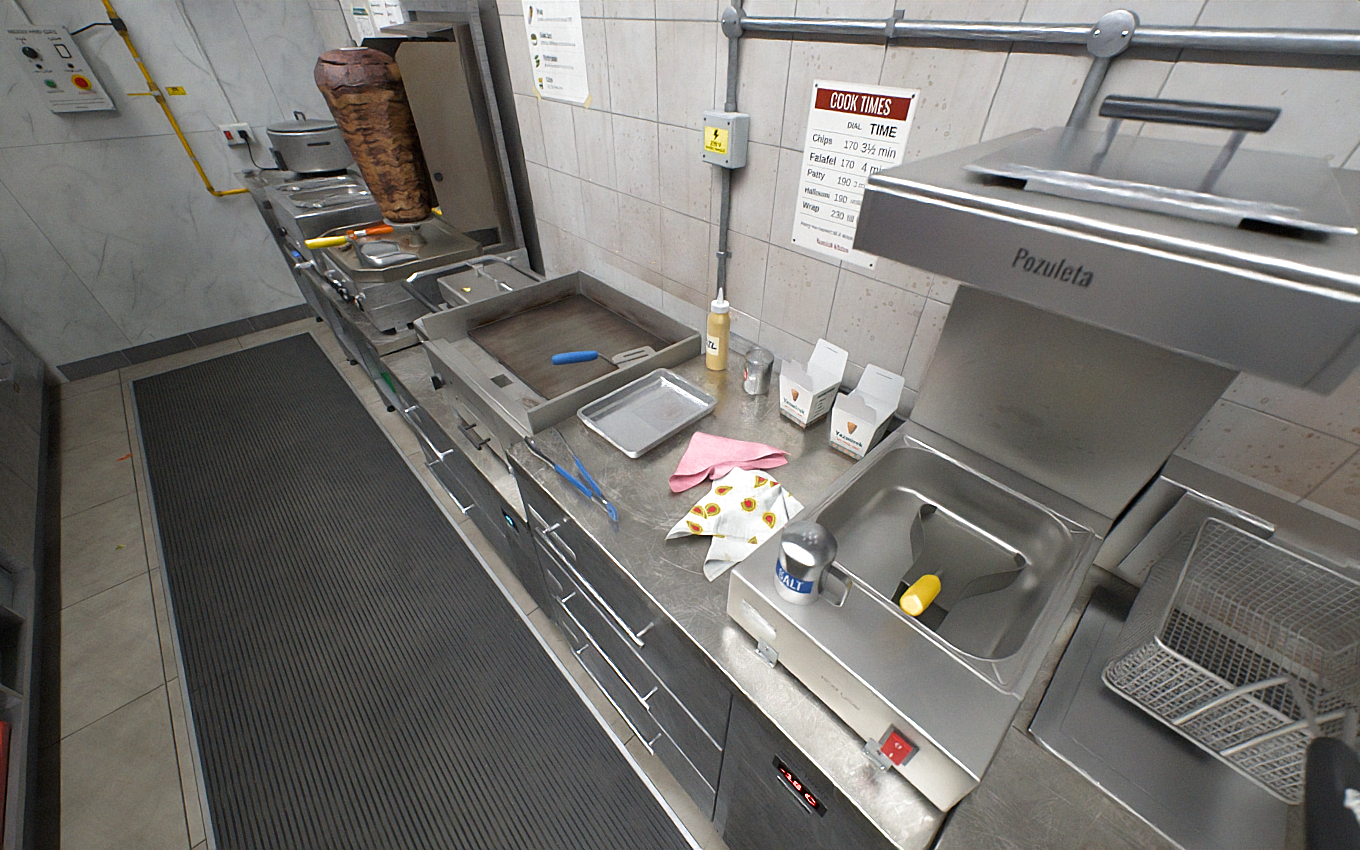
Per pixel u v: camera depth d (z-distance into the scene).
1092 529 0.757
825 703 0.661
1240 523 0.647
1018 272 0.404
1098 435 0.737
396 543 1.968
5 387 2.161
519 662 1.615
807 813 0.714
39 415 2.297
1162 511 0.750
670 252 1.454
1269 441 0.705
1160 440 0.685
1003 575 0.750
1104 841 0.567
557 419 1.138
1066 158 0.458
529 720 1.483
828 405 1.136
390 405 2.587
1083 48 0.669
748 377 1.207
